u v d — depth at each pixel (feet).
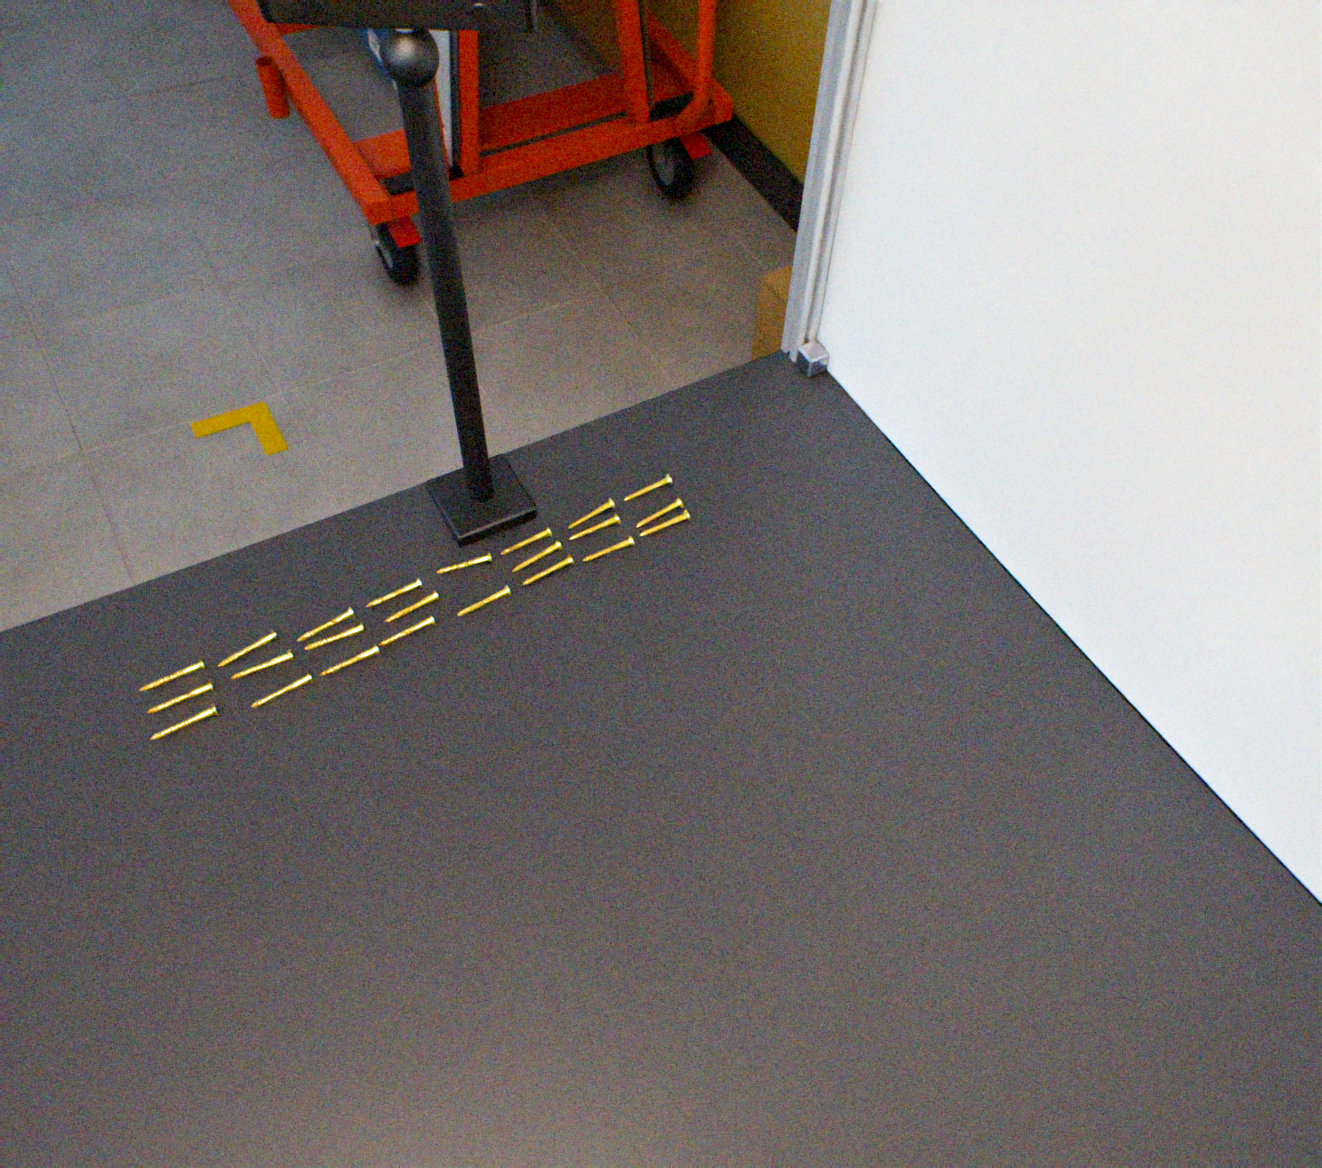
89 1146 1.930
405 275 6.938
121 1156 1.922
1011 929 2.171
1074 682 2.496
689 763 2.349
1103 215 2.051
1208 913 2.207
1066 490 2.391
